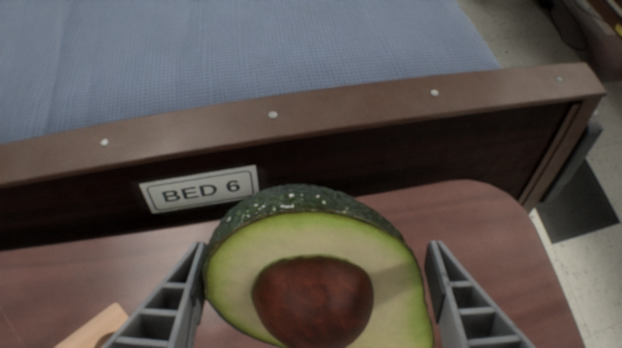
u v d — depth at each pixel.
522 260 0.414
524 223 0.438
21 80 0.662
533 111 0.499
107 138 0.435
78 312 0.381
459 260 0.416
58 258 0.411
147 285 0.400
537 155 0.576
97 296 0.391
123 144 0.431
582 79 0.495
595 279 1.235
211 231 0.433
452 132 0.499
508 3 2.045
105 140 0.431
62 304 0.384
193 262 0.159
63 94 0.638
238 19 0.738
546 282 0.400
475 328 0.138
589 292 1.212
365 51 0.691
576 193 1.418
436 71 0.668
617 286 1.217
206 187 0.486
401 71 0.665
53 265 0.407
